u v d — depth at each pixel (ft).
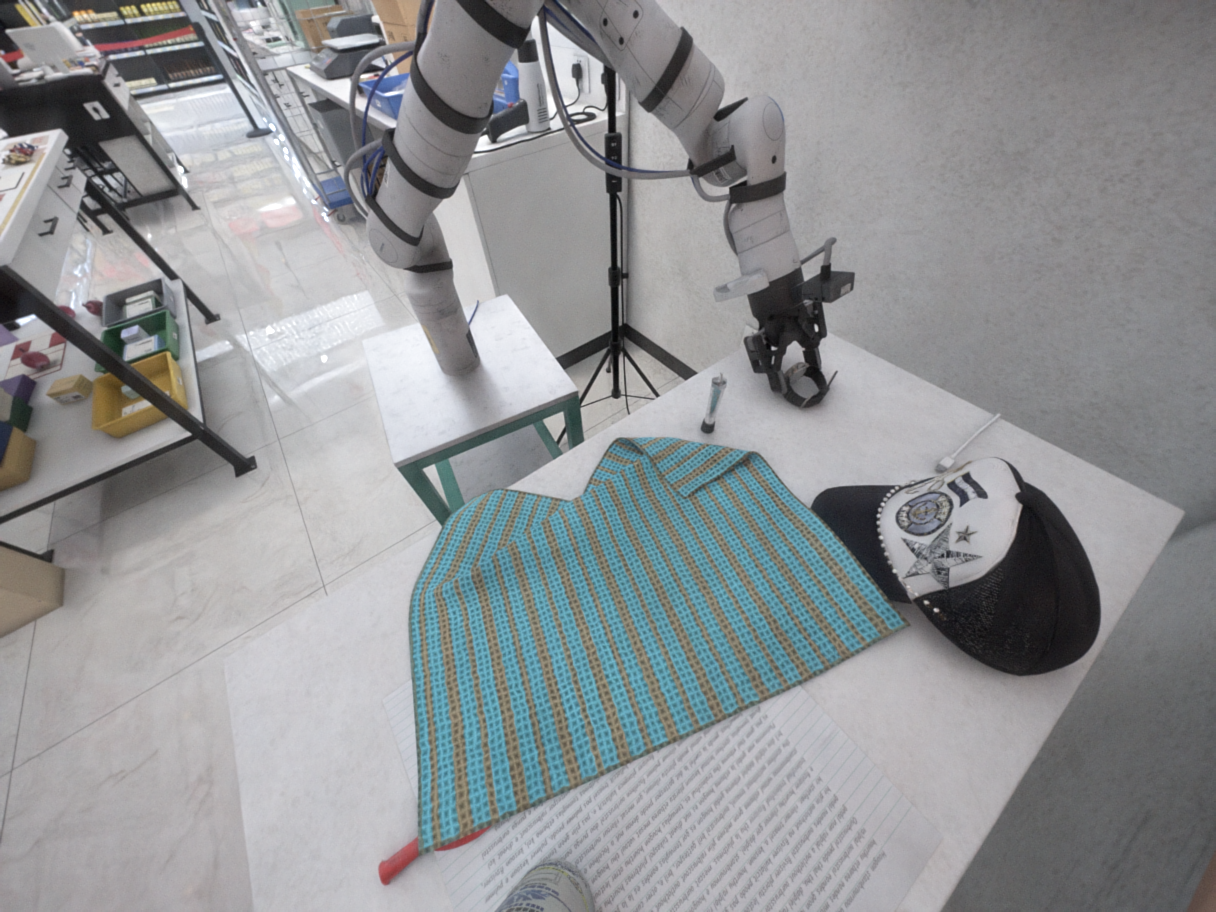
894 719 1.215
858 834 1.068
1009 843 1.664
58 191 4.747
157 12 21.535
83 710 3.628
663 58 1.353
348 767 1.230
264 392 6.204
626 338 6.444
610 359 5.141
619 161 2.909
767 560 1.533
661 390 5.666
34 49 8.525
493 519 1.720
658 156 4.192
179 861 2.965
